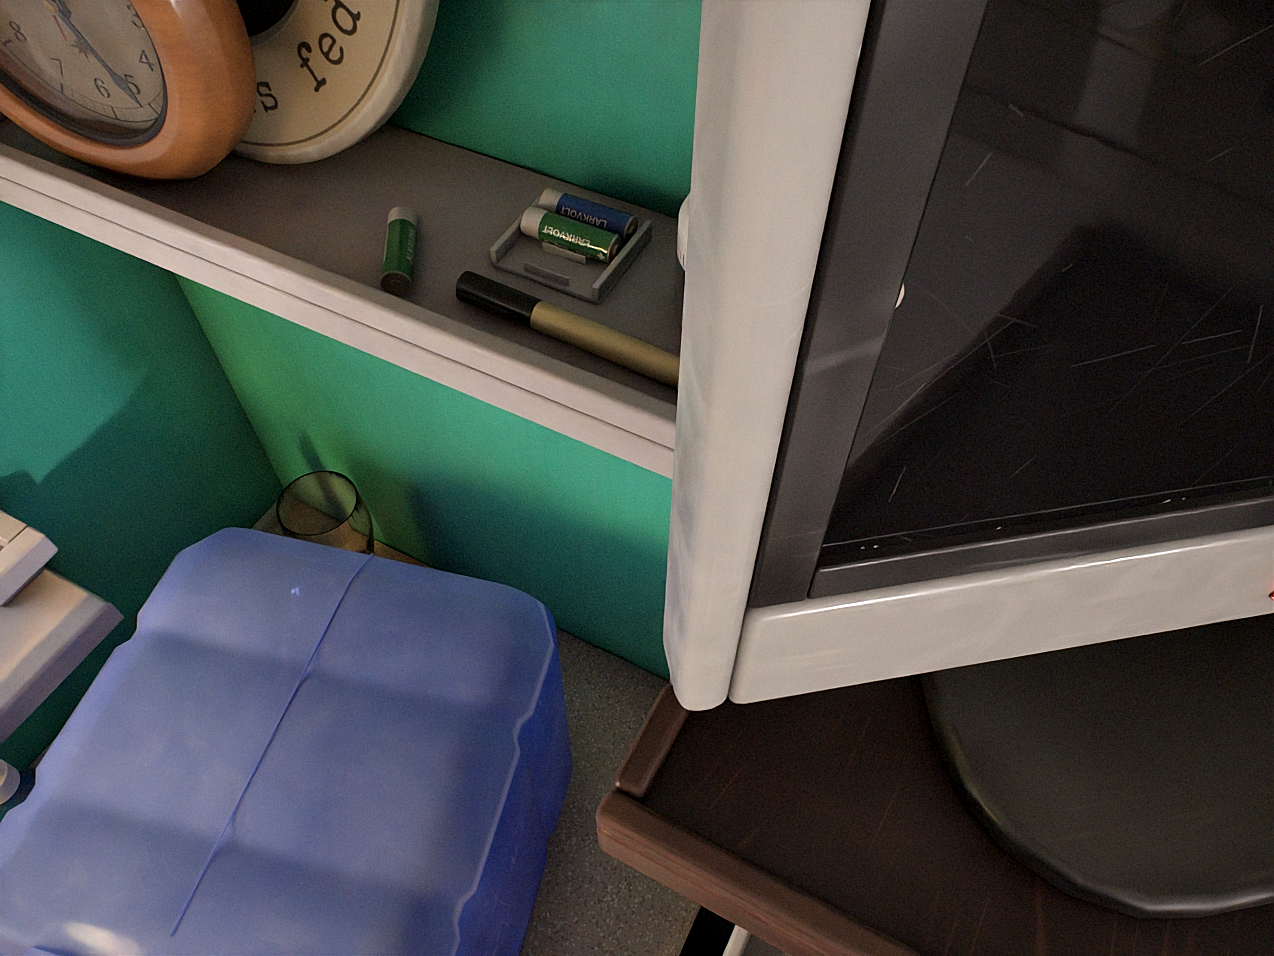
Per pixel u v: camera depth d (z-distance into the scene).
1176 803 0.248
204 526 0.933
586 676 0.906
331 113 0.449
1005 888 0.246
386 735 0.558
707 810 0.258
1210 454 0.174
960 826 0.256
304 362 0.785
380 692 0.579
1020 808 0.247
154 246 0.464
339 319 0.430
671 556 0.189
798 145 0.097
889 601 0.189
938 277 0.123
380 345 0.429
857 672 0.214
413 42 0.407
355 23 0.412
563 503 0.748
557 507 0.758
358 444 0.852
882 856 0.251
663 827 0.246
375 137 0.514
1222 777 0.252
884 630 0.199
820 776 0.264
